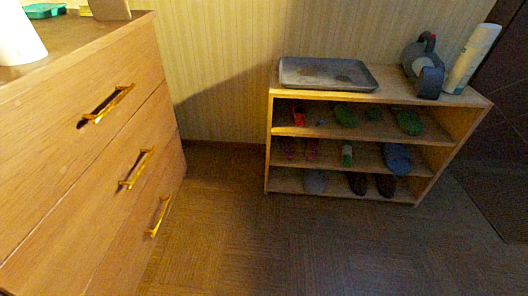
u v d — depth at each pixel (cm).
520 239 95.5
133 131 69.6
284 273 86.5
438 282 84.2
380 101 77.2
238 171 125.9
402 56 90.9
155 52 79.5
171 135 96.9
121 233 66.7
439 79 73.6
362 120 95.9
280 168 121.2
